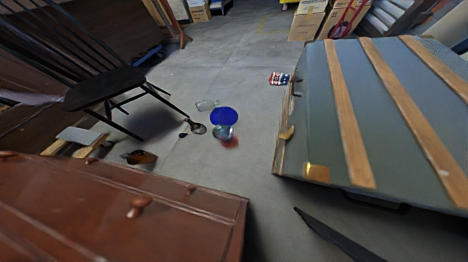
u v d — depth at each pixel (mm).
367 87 359
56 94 857
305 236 478
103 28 1123
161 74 1481
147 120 1017
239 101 997
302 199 550
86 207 221
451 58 381
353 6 1125
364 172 227
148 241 170
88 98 566
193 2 2444
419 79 349
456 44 575
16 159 421
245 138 781
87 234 160
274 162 608
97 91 599
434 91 318
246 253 474
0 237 132
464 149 232
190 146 804
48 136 864
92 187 316
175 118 984
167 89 1260
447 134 252
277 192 580
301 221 506
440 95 309
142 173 610
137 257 142
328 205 525
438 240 426
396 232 451
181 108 1048
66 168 431
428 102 302
